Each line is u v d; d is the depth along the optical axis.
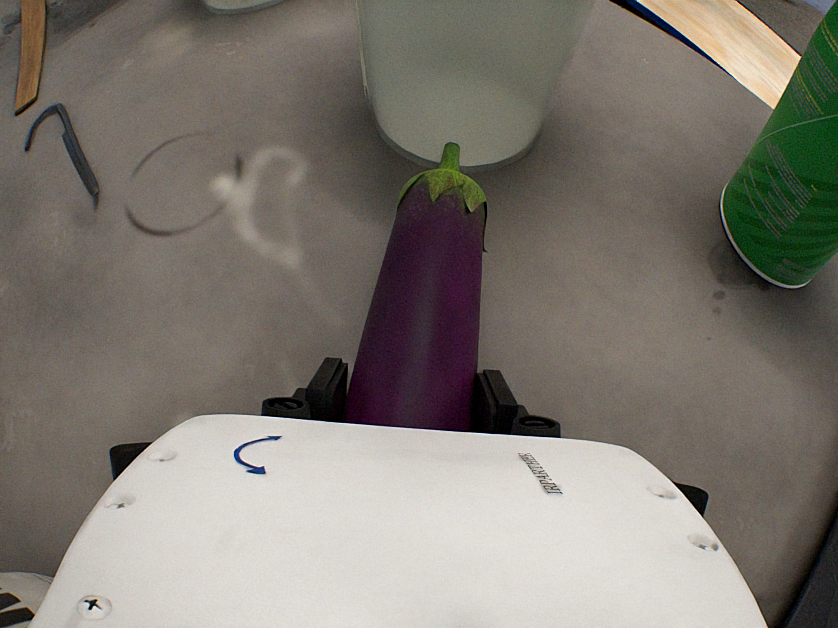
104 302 0.221
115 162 0.253
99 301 0.221
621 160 0.266
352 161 0.256
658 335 0.229
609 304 0.233
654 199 0.258
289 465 0.087
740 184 0.235
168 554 0.057
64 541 0.176
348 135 0.262
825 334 0.235
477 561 0.063
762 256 0.234
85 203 0.242
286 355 0.217
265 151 0.257
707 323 0.232
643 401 0.217
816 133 0.168
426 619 0.051
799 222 0.203
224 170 0.251
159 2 0.318
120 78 0.281
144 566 0.054
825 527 0.194
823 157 0.170
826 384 0.224
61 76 0.288
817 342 0.232
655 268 0.242
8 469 0.184
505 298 0.232
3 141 0.264
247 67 0.281
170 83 0.277
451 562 0.062
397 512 0.074
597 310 0.232
